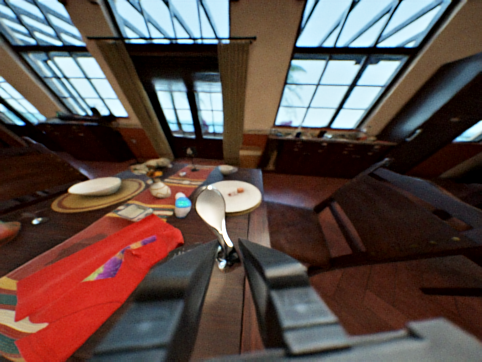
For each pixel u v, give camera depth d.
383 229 0.382
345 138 2.099
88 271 0.243
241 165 2.204
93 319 0.189
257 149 1.951
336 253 0.919
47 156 0.631
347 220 1.250
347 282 0.750
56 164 0.661
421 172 2.482
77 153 2.457
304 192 1.738
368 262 0.386
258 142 2.340
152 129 2.277
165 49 1.580
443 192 0.299
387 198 0.418
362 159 1.941
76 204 0.430
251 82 1.686
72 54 1.743
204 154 2.912
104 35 1.490
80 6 1.344
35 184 0.613
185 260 0.063
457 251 0.247
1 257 0.267
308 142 1.818
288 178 2.170
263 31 1.350
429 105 1.450
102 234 0.328
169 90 1.871
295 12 1.241
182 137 2.633
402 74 1.532
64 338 0.172
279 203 0.864
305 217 0.746
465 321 0.615
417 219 0.319
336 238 1.043
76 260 0.265
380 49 1.421
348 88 1.715
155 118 2.105
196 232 0.347
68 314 0.191
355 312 0.629
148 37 1.412
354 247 0.445
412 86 1.560
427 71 1.452
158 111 2.262
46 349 0.162
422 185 0.341
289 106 1.954
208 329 0.186
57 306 0.193
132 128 2.379
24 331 0.176
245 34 1.378
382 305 0.659
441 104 1.357
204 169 0.800
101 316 0.192
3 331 0.175
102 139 2.217
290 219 0.730
